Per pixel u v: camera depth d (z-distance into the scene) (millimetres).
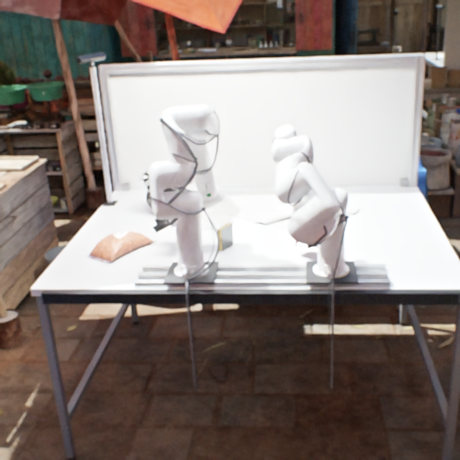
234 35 10729
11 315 3457
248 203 3050
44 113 5391
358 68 3021
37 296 2307
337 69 3031
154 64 3054
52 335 2383
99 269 2416
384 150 3164
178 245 2231
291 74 3058
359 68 3021
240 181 3290
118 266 2434
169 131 2120
